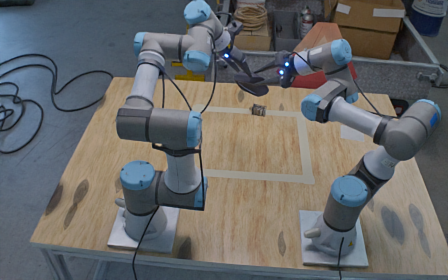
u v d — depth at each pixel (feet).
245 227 3.721
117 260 3.638
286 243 3.585
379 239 3.610
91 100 9.648
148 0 14.643
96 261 6.244
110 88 5.491
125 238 3.544
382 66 6.119
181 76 10.248
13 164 7.898
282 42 7.210
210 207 3.903
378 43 7.181
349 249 3.408
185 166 2.909
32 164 7.911
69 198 3.956
